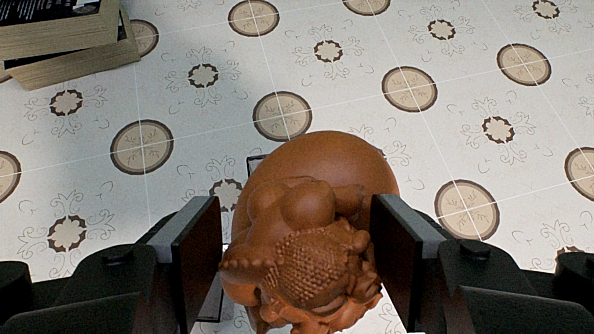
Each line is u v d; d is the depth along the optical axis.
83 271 0.051
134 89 0.508
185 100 0.503
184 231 0.070
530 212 0.448
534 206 0.451
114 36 0.464
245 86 0.515
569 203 0.454
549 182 0.466
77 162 0.460
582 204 0.454
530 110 0.512
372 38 0.559
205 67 0.528
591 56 0.556
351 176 0.108
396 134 0.489
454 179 0.464
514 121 0.503
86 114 0.489
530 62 0.548
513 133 0.495
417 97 0.515
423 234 0.068
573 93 0.526
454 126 0.497
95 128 0.481
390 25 0.572
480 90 0.524
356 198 0.093
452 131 0.494
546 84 0.531
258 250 0.086
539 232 0.437
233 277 0.091
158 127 0.484
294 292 0.075
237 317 0.389
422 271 0.065
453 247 0.060
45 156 0.462
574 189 0.462
